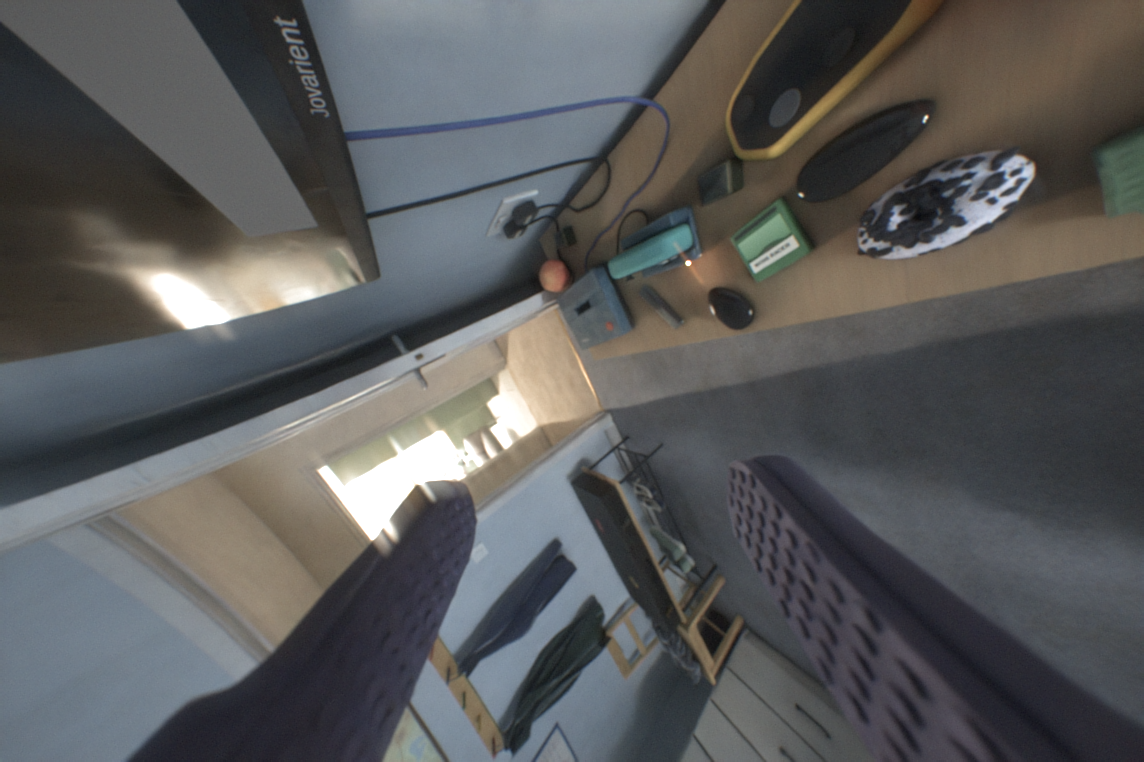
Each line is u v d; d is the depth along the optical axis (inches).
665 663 96.09
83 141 6.72
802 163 15.04
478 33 11.37
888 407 35.94
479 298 57.92
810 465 46.38
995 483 33.83
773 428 47.78
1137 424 27.62
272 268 12.05
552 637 77.40
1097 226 11.75
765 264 17.45
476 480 129.71
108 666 47.18
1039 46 11.18
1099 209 11.62
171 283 10.94
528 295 74.40
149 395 31.32
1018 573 36.96
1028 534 34.60
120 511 48.28
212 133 7.04
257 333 26.50
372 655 1.98
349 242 12.47
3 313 10.31
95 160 7.03
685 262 20.41
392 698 2.13
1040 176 11.85
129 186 7.63
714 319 22.08
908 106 12.33
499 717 71.07
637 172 21.22
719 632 91.35
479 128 15.22
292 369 43.25
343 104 11.40
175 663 49.30
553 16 12.27
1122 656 36.06
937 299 29.65
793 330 38.73
